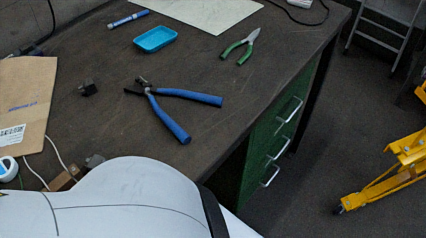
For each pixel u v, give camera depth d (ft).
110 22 2.540
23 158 1.477
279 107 2.781
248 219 4.081
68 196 0.274
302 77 2.994
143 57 2.130
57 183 1.265
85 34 2.410
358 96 5.884
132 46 2.238
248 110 1.752
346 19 2.743
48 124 1.670
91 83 1.793
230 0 2.789
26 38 2.333
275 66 2.052
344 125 5.314
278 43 2.262
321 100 5.782
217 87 1.893
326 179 4.514
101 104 1.790
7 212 0.219
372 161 4.724
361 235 3.804
